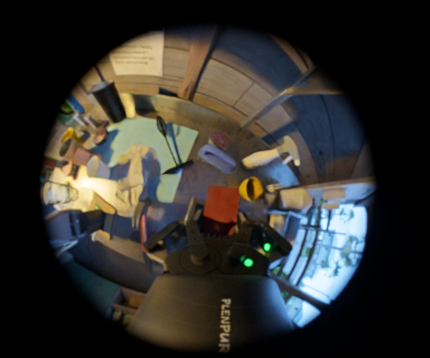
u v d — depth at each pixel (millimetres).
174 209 304
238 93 231
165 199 296
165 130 304
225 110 350
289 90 83
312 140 238
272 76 98
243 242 62
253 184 390
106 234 173
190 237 73
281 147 234
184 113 321
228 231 120
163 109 293
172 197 306
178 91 256
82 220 79
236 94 239
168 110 302
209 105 338
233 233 118
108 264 506
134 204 230
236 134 393
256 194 378
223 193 142
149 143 287
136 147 261
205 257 50
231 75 152
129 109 239
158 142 300
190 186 332
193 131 355
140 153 271
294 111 181
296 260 1055
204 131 375
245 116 349
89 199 158
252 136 367
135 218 167
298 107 151
